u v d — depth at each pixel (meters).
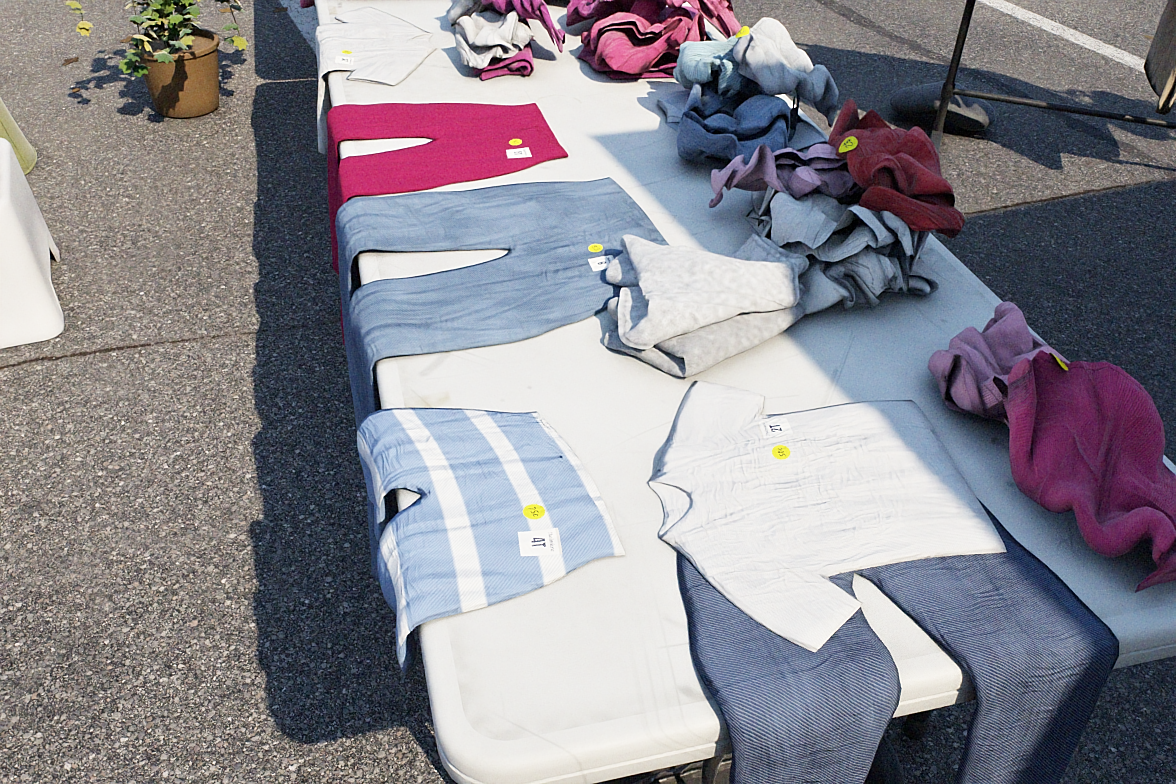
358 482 1.839
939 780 1.411
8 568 1.651
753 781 0.789
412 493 0.950
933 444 1.023
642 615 0.845
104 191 2.674
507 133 1.579
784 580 0.869
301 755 1.406
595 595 0.860
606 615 0.844
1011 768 0.894
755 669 0.792
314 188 2.731
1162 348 2.275
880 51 3.745
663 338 1.099
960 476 0.984
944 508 0.945
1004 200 2.824
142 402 1.995
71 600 1.604
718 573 0.874
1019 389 0.949
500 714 0.766
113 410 1.973
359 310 1.182
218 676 1.502
